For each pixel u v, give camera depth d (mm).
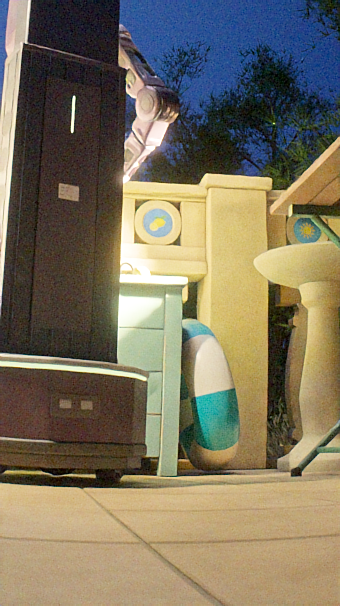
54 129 1704
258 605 356
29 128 1683
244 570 472
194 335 2104
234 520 811
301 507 943
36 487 1314
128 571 478
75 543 614
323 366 2181
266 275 2376
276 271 2301
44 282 1581
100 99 1779
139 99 1941
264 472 2114
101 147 1741
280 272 2293
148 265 2610
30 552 548
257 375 2460
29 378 1426
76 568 485
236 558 528
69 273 1610
